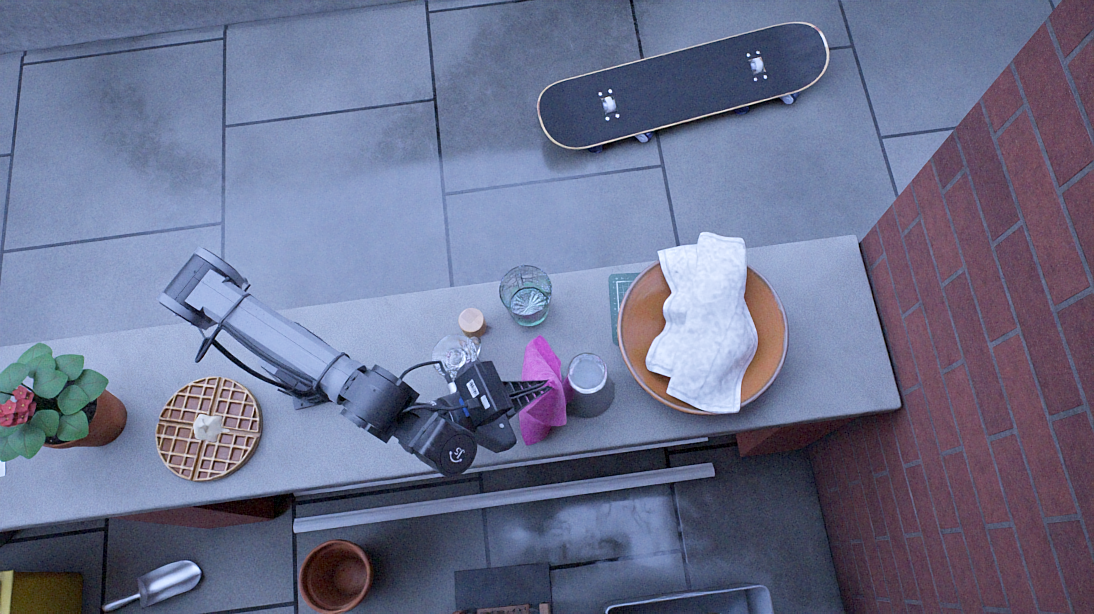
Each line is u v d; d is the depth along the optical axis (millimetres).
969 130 1019
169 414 1329
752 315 1329
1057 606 963
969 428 1119
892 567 1467
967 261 1066
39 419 1159
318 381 911
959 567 1203
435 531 1853
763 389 1256
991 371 1042
